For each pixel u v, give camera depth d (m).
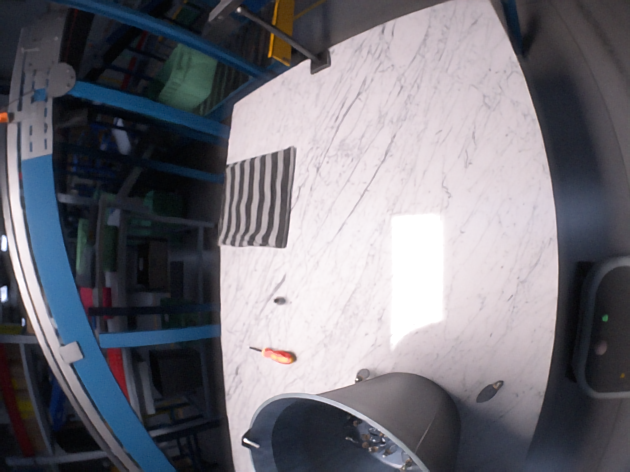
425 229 0.454
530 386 0.303
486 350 0.363
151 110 0.892
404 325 0.461
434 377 0.412
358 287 0.529
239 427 0.755
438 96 0.446
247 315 0.746
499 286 0.364
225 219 0.840
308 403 0.389
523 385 0.311
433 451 0.230
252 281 0.740
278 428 0.375
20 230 0.518
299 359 0.610
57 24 0.502
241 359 0.755
